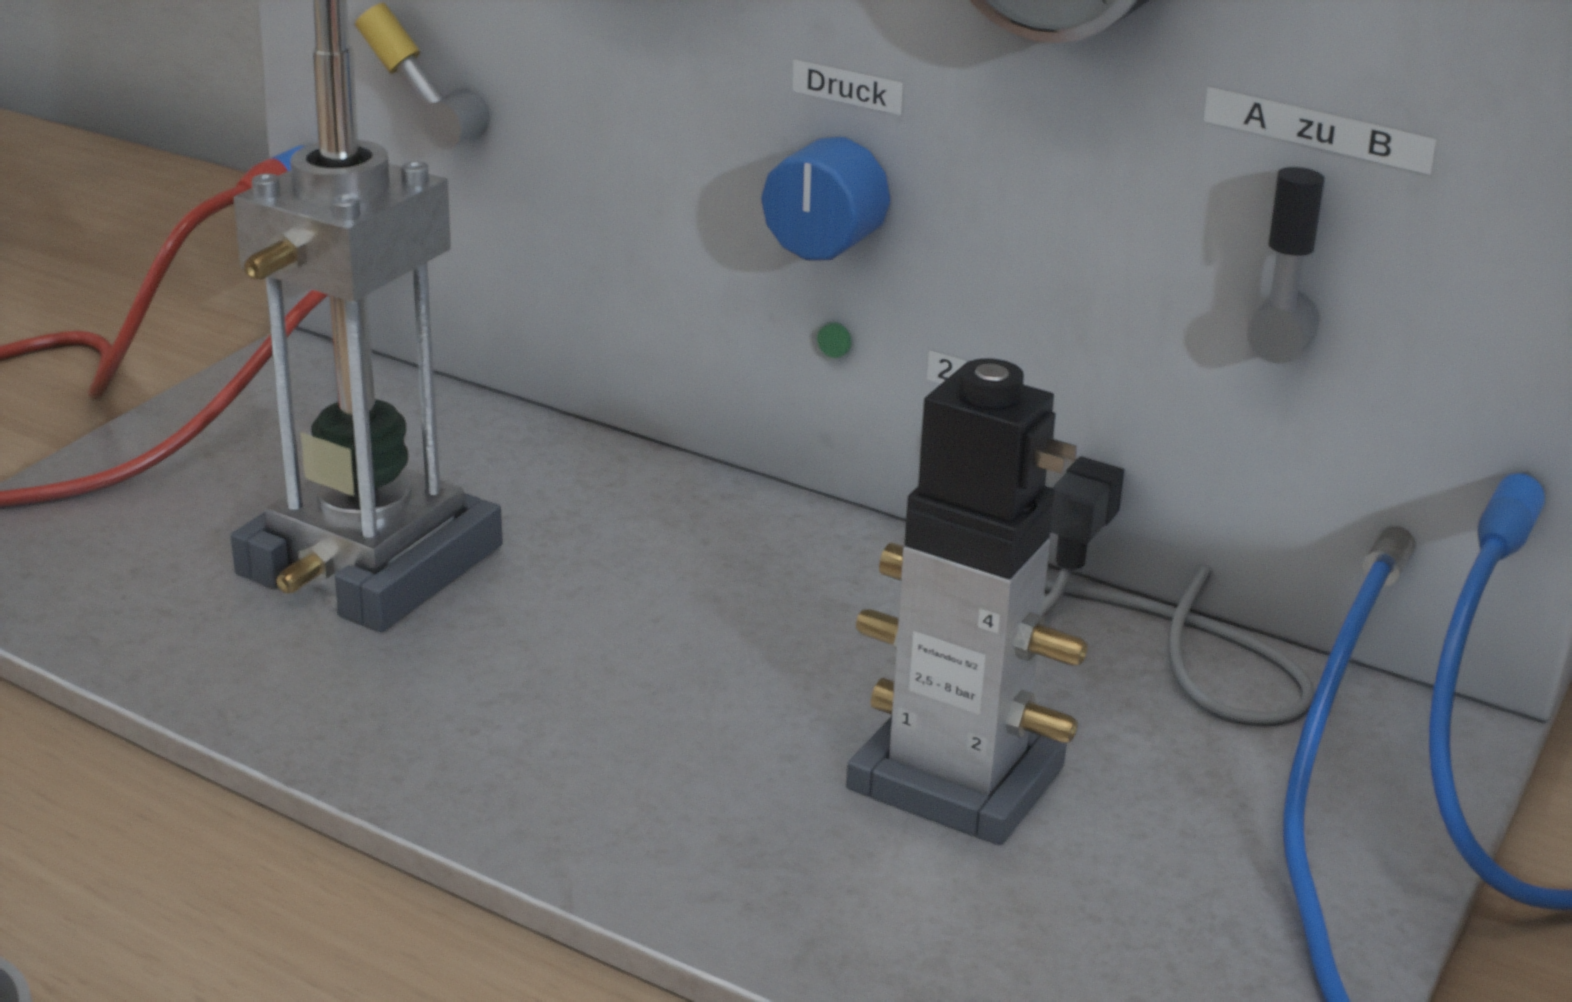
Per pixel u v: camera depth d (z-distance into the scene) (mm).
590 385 782
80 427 802
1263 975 539
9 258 941
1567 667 642
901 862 576
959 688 578
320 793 593
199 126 1087
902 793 593
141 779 614
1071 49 624
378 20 738
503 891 562
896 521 735
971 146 657
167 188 1016
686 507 739
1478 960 561
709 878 568
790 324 723
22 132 1084
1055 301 665
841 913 557
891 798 596
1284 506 654
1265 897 566
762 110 691
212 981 541
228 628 664
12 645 651
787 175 668
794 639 670
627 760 612
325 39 607
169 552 702
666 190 725
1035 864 577
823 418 733
